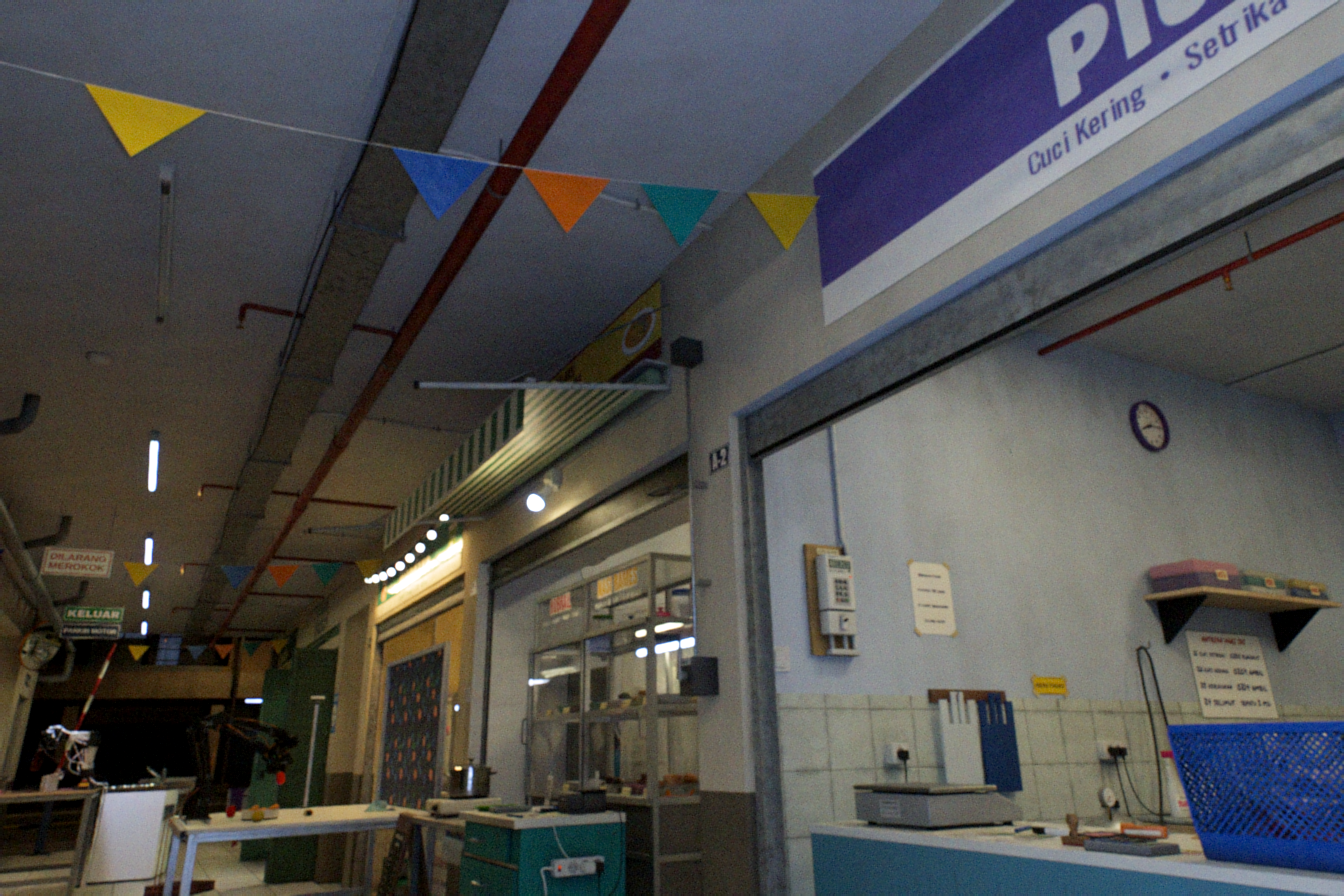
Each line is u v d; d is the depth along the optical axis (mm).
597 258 3641
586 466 4155
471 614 5397
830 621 3150
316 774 8822
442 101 2582
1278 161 1649
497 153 2996
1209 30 1743
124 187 3151
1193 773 1822
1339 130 1569
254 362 4540
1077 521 4103
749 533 2944
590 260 3655
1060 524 4038
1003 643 3639
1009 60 2182
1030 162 2077
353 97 2735
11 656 11250
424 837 5998
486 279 3786
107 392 4875
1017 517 3910
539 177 2399
